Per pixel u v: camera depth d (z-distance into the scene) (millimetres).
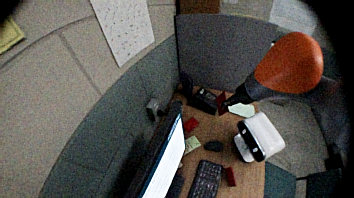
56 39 122
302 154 900
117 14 215
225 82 813
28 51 88
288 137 1105
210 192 451
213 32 535
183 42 676
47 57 122
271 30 347
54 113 166
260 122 401
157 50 491
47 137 158
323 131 876
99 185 329
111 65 277
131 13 255
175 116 270
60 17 108
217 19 456
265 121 390
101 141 315
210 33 549
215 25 492
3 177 73
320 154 770
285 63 116
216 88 905
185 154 609
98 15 172
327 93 78
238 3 844
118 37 256
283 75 130
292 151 981
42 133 147
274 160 1011
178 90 933
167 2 415
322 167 669
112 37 238
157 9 368
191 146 616
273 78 154
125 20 249
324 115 65
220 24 474
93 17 166
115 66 292
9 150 88
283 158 981
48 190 158
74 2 112
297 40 84
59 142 186
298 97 139
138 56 376
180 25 574
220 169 505
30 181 121
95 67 231
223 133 636
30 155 125
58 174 186
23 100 104
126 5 224
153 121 668
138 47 353
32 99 119
